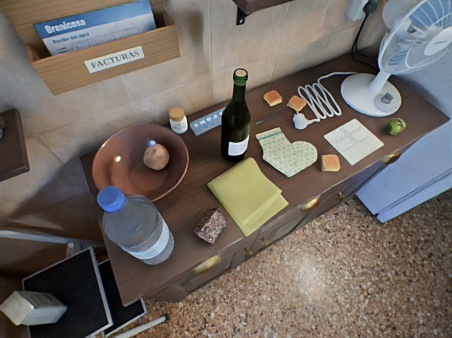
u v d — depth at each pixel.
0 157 0.481
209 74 0.756
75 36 0.473
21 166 0.473
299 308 1.291
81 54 0.454
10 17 0.412
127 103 0.688
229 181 0.668
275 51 0.822
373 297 1.330
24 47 0.471
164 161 0.668
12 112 0.540
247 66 0.811
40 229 0.938
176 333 1.218
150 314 1.255
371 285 1.360
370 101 0.854
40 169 0.716
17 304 0.712
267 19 0.704
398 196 1.313
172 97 0.754
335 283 1.359
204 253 0.602
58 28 0.453
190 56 0.672
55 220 0.941
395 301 1.324
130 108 0.707
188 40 0.631
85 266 0.942
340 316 1.279
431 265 1.426
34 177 0.728
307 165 0.737
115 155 0.684
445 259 1.446
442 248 1.478
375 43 1.104
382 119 0.849
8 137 0.506
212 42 0.672
